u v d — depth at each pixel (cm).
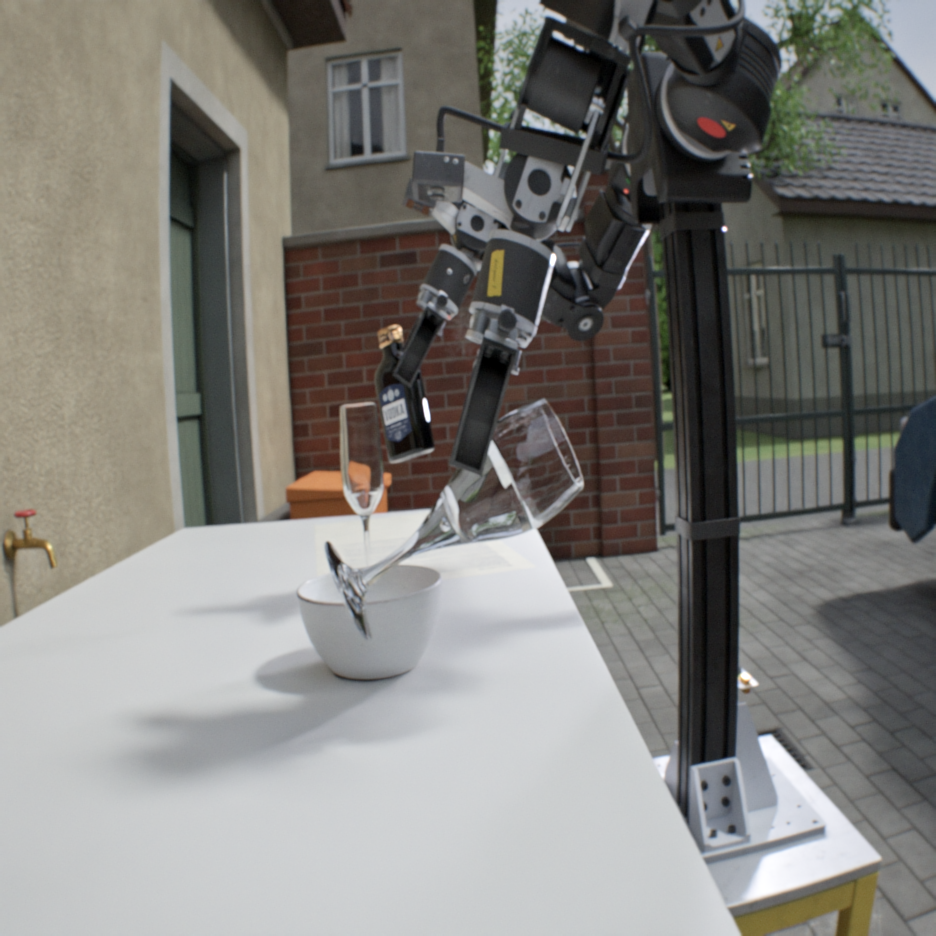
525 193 59.5
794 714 229.3
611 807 46.6
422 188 60.8
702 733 86.7
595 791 49.0
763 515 488.5
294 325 478.7
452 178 59.7
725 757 87.0
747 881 74.8
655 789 48.0
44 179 181.5
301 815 48.4
